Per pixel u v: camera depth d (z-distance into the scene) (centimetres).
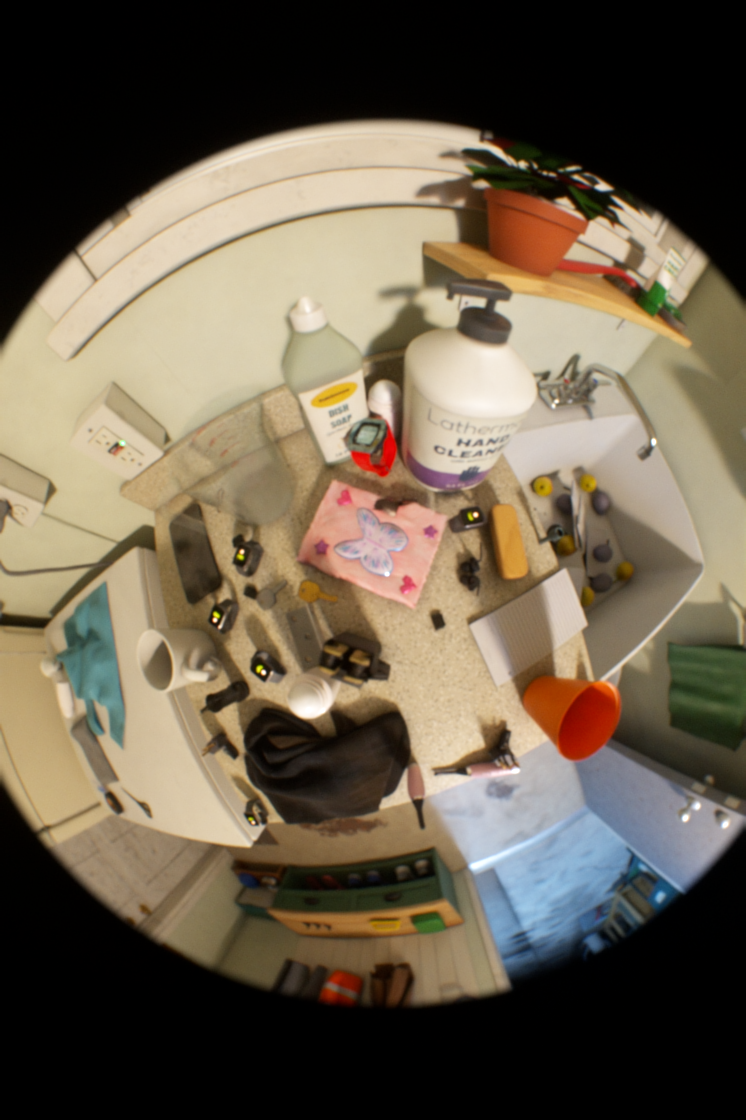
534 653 30.6
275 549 34.3
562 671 30.6
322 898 63.1
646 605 46.1
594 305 13.6
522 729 29.3
